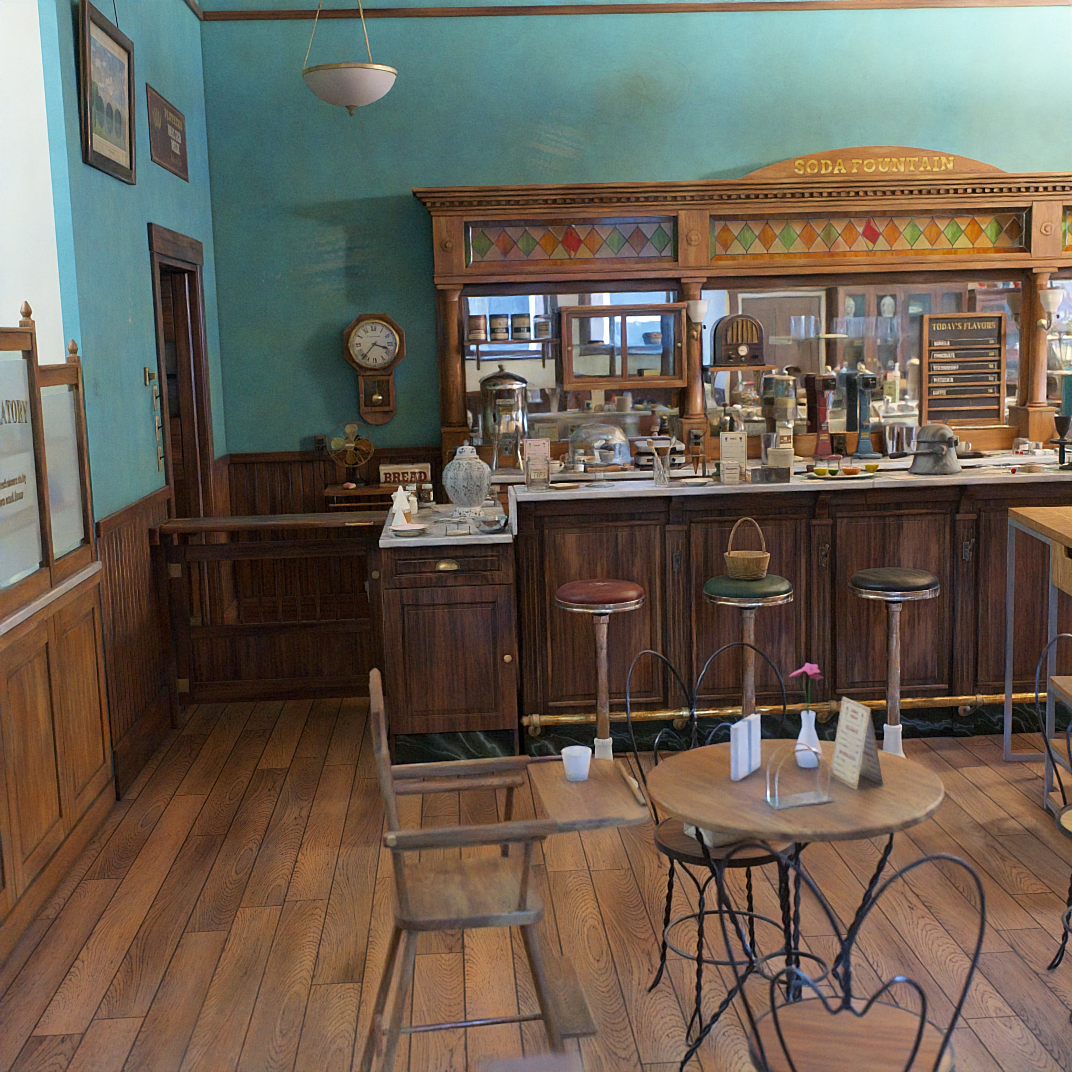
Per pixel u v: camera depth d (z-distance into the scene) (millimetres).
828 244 8117
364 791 5254
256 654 6201
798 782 2900
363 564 8241
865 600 5626
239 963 3826
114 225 5555
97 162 5206
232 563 8149
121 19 5821
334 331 8044
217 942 3965
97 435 5159
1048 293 7932
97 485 5131
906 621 5649
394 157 7928
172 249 6594
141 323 5979
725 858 2258
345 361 8072
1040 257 8028
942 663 5690
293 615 8244
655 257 8066
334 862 4547
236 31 7780
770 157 8058
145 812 5092
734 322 7959
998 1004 3467
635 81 7951
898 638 5193
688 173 8042
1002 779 5168
